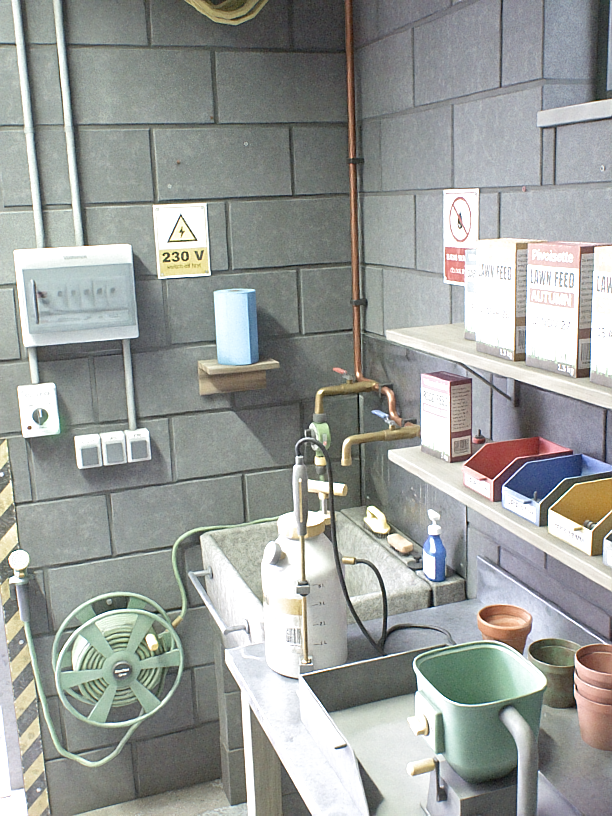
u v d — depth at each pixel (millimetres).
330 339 2729
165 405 2595
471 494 1700
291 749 1610
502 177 1915
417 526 2493
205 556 2610
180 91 2437
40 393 2415
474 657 1424
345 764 1480
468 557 2245
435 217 2209
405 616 2098
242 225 2568
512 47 1828
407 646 1959
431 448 1956
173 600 2724
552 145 1741
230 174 2527
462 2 1996
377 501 2740
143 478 2616
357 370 2691
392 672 1742
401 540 2441
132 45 2375
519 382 1946
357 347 2676
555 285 1400
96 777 2754
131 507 2622
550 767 1532
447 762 1384
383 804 1448
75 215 2388
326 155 2611
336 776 1530
